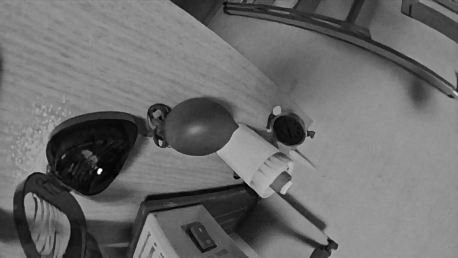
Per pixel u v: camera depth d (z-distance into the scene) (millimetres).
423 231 263
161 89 167
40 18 58
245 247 589
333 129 511
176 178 249
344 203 443
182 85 181
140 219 203
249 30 793
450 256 151
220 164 306
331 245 332
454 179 237
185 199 257
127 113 154
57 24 72
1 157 61
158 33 135
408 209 319
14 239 69
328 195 478
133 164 186
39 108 87
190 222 224
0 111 54
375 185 401
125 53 125
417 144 344
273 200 471
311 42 602
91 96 121
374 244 350
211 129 152
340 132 496
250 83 249
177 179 252
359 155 449
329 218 457
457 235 165
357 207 417
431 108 325
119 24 108
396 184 363
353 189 438
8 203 68
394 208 348
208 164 283
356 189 433
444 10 261
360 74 483
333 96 528
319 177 507
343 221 430
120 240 230
